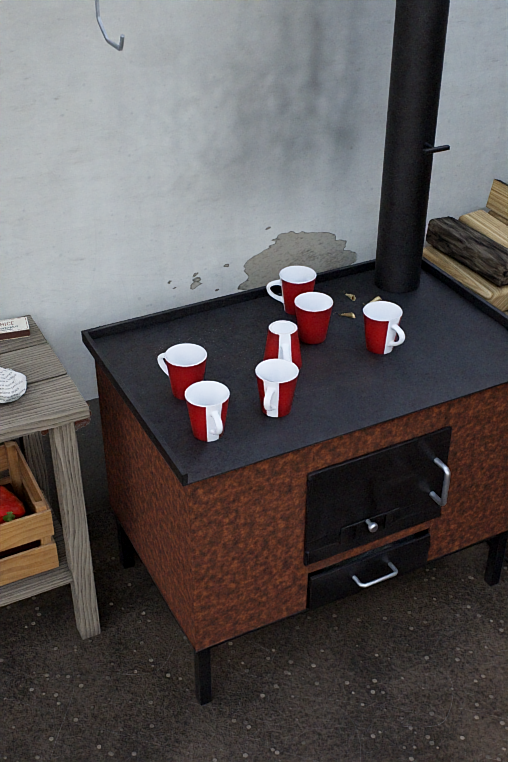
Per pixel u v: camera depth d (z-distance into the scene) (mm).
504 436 2331
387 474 2184
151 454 2125
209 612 2164
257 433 2040
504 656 2464
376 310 2305
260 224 2660
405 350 2307
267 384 2030
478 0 2616
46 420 2086
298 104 2525
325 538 2199
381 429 2117
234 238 2644
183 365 2071
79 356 2609
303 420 2078
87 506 2887
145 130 2367
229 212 2595
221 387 2015
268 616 2267
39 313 2488
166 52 2292
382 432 2124
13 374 2116
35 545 2383
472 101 2779
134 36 2238
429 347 2318
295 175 2632
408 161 2335
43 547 2355
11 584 2368
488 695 2366
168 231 2539
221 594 2151
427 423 2177
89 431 2750
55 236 2400
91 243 2455
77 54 2199
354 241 2841
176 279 2626
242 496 2025
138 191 2442
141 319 2381
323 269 2839
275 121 2519
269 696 2364
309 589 2323
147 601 2617
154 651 2477
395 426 2133
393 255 2478
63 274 2463
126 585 2665
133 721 2305
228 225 2615
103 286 2534
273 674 2418
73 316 2538
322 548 2212
